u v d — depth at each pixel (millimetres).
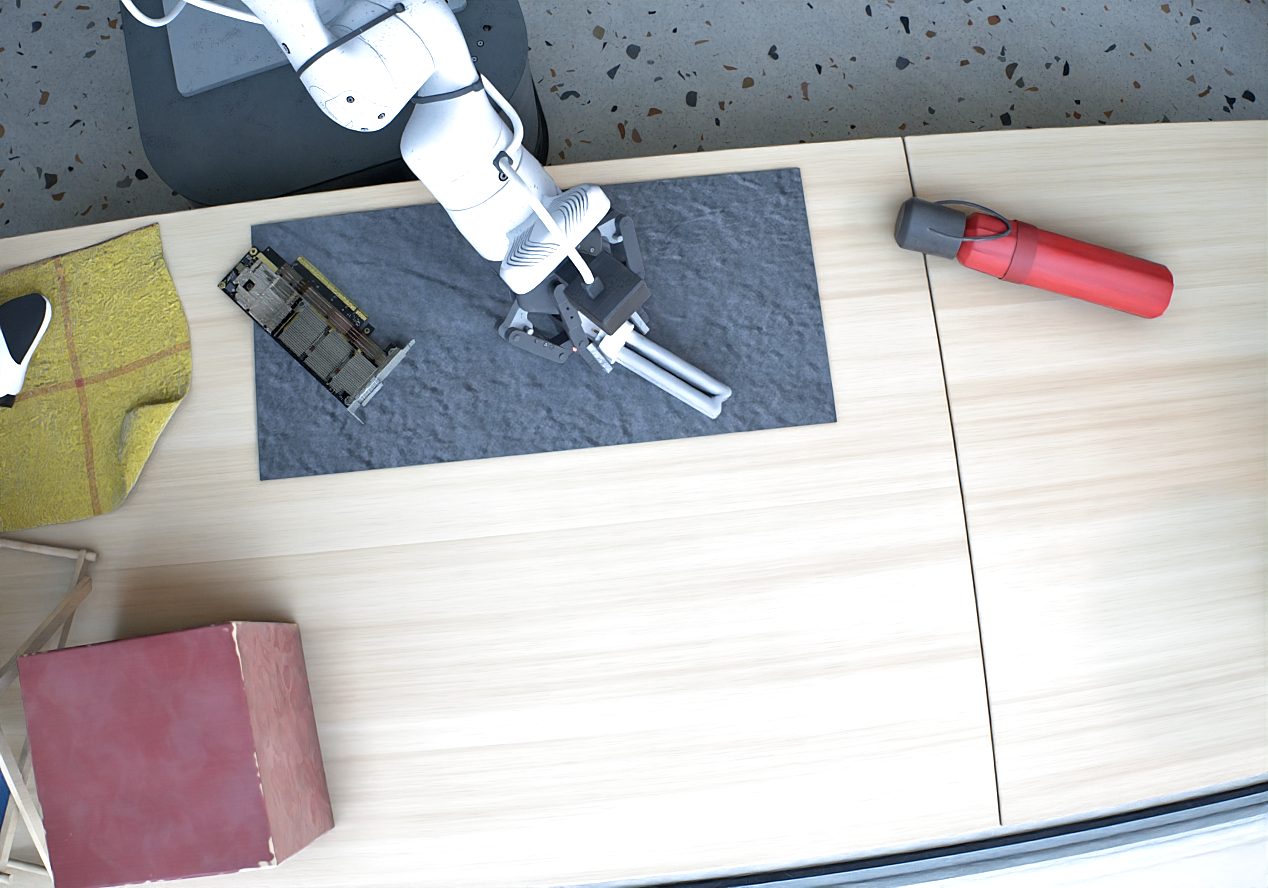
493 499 950
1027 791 906
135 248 988
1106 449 959
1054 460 957
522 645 928
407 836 899
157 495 949
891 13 1634
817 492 952
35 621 928
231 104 1284
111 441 957
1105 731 914
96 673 756
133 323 976
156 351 971
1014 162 1007
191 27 1293
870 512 949
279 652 856
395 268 983
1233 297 985
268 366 967
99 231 993
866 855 944
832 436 960
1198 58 1628
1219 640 928
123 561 939
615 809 904
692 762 911
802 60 1618
